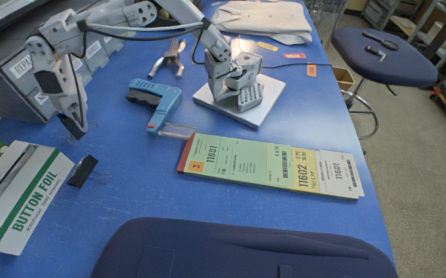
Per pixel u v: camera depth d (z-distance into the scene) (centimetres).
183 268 19.0
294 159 31.2
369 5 290.2
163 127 35.3
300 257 19.8
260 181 28.7
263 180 28.8
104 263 19.3
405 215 107.8
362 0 297.9
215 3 80.0
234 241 20.6
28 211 23.3
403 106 170.5
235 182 29.4
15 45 29.0
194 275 18.7
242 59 35.6
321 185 28.4
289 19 64.2
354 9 311.4
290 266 19.1
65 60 24.3
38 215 24.8
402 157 134.4
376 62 73.2
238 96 37.3
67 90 24.5
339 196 27.5
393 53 78.9
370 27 289.6
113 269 18.8
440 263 90.1
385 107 168.5
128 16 19.8
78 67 41.4
